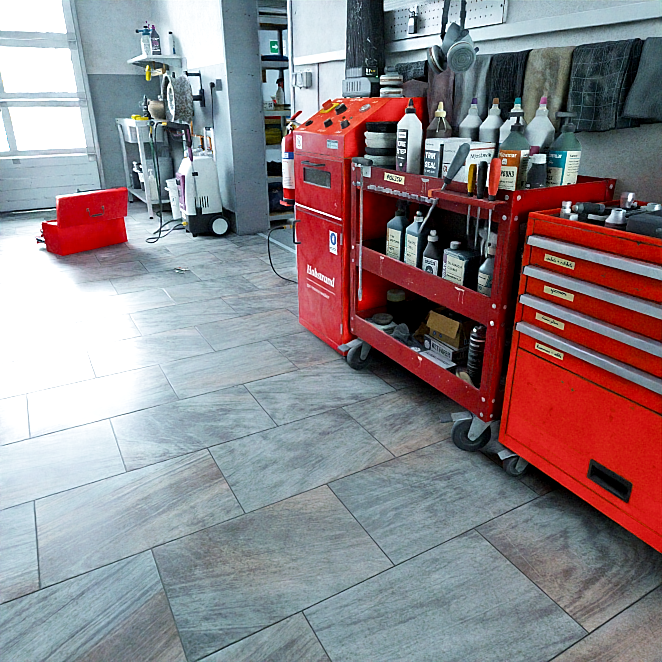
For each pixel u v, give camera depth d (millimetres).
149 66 5116
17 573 1280
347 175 2000
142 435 1806
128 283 3321
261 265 3659
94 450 1730
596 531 1388
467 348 1917
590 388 1262
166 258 3843
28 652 1096
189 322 2726
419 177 1642
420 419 1881
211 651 1095
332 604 1194
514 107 1580
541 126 1499
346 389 2081
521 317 1408
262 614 1172
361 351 2180
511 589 1227
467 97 1840
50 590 1235
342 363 2287
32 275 3491
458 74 1866
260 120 4237
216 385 2119
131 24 5469
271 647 1101
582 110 1484
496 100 1643
